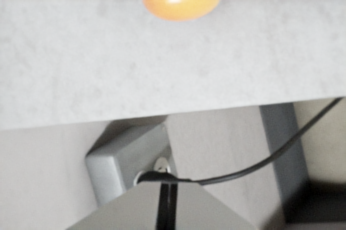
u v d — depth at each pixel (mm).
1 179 799
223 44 396
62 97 454
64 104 455
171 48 410
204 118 1121
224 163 1155
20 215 816
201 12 373
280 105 1309
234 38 392
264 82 392
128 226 185
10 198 807
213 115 1141
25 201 824
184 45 406
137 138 916
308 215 1298
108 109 441
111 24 423
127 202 197
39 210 840
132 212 192
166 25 408
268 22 381
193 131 1095
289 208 1305
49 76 454
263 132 1260
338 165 1334
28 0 444
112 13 421
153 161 936
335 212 1283
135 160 908
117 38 424
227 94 403
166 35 409
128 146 900
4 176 803
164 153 956
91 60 436
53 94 456
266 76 390
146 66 421
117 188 895
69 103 453
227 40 394
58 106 457
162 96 422
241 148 1199
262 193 1241
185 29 403
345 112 1300
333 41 369
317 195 1362
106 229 183
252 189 1216
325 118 1320
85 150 909
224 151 1158
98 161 896
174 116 1061
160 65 417
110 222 186
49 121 464
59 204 866
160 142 951
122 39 423
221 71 401
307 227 1263
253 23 385
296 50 379
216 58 400
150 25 412
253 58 391
